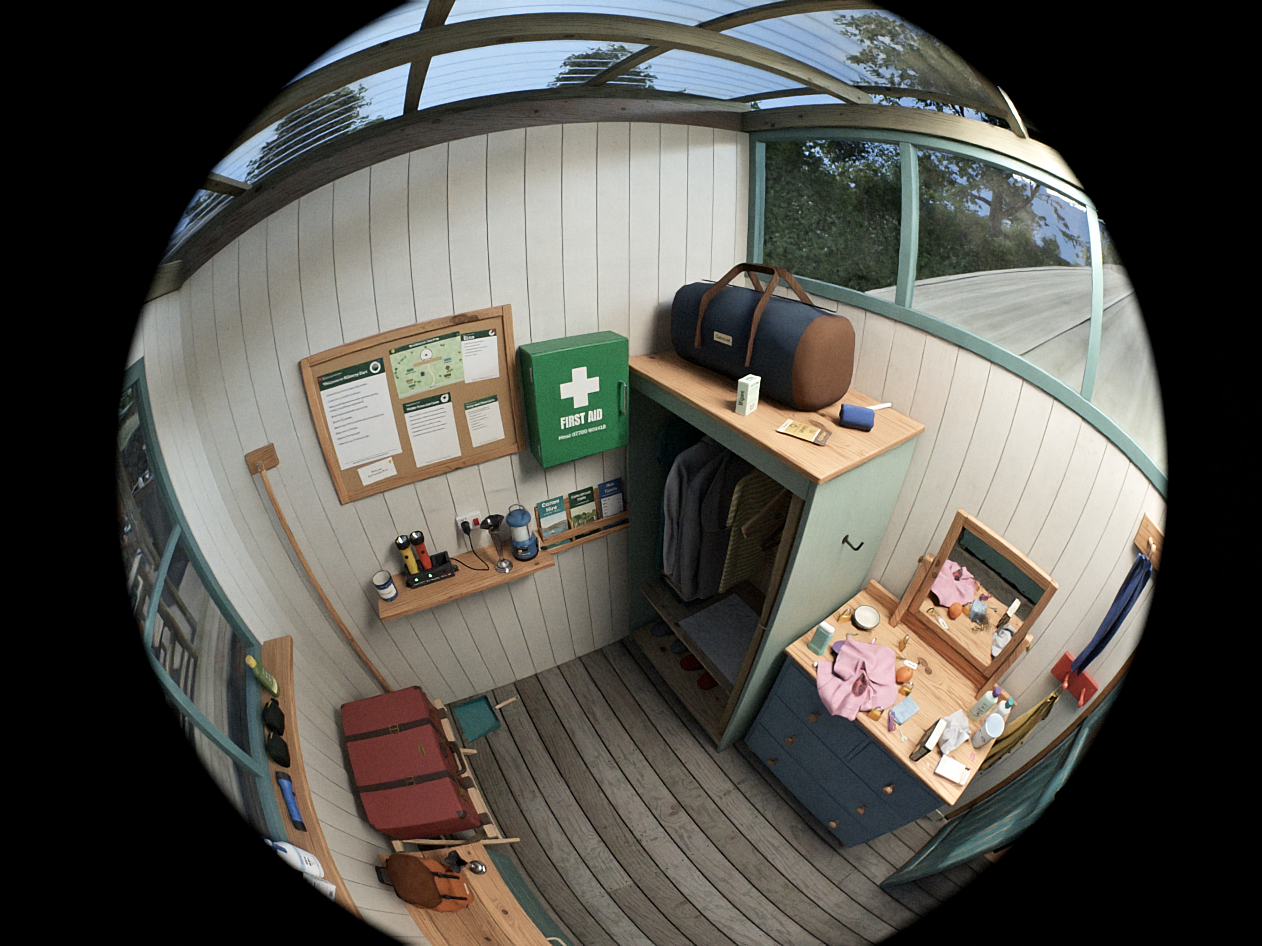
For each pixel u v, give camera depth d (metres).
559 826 1.268
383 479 1.137
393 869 0.493
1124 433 0.391
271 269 0.659
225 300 0.590
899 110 0.621
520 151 0.886
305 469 0.978
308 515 1.036
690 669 1.889
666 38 0.454
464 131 0.777
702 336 1.180
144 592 0.892
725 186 1.246
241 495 0.855
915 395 1.032
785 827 1.222
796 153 4.182
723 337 1.099
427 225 0.876
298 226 0.654
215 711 1.064
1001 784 0.735
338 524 1.112
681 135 1.067
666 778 1.496
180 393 0.540
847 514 0.980
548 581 1.705
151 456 0.394
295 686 0.918
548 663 1.970
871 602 1.292
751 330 1.005
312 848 0.327
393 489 1.180
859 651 1.069
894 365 1.068
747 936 0.712
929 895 0.549
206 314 0.555
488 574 1.343
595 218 1.108
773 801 1.350
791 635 1.195
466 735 1.608
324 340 0.864
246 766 0.371
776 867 1.044
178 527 0.496
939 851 0.677
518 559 1.399
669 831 1.264
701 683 1.803
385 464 1.120
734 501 1.244
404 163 0.737
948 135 0.541
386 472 1.132
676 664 1.942
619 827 1.281
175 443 0.515
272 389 0.818
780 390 1.014
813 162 4.481
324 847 0.355
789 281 1.035
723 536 1.514
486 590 1.558
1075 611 0.579
